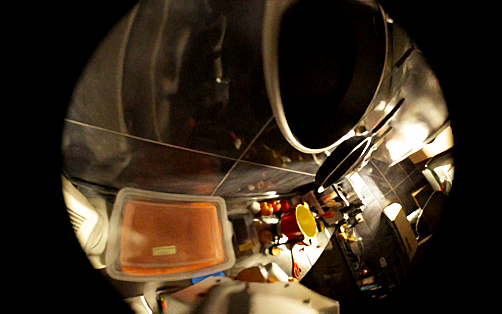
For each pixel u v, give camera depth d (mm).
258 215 577
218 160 260
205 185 335
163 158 194
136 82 79
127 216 175
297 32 57
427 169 346
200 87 126
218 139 210
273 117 211
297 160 402
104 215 125
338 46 71
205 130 184
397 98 194
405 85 134
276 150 305
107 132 93
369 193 1096
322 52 74
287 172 464
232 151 251
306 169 521
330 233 890
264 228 537
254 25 82
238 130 209
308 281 910
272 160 342
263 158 316
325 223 967
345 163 412
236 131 210
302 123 133
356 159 372
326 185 421
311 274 933
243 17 71
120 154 135
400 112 234
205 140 201
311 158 434
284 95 98
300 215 573
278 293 52
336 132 135
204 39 81
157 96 108
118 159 139
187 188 315
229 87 141
